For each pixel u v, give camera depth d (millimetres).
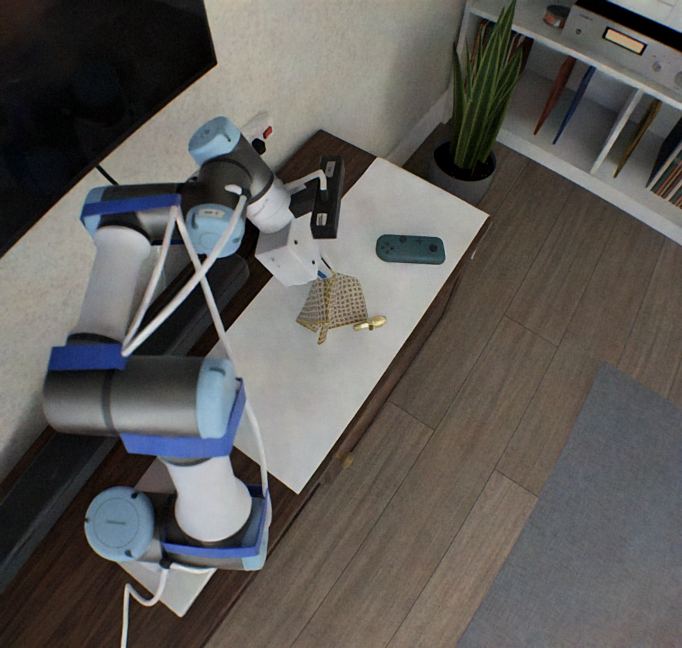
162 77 566
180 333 821
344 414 825
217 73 747
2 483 765
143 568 701
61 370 410
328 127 1174
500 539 1247
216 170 518
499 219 1689
